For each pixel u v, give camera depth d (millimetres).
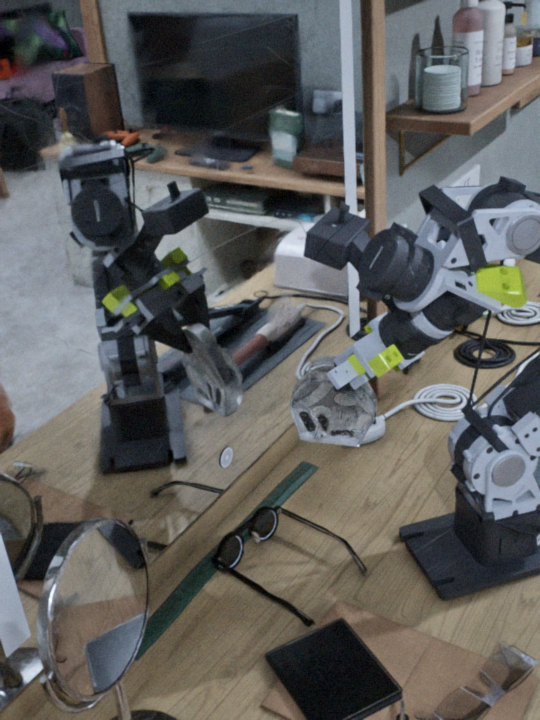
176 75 813
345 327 1243
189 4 807
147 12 762
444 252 832
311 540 1113
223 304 963
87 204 750
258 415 1083
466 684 897
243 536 1126
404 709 823
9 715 875
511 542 1019
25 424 743
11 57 649
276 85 960
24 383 731
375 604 1009
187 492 982
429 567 1038
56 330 750
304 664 922
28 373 733
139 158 794
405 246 824
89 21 707
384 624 976
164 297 870
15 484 748
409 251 828
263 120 953
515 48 1496
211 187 897
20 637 795
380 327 939
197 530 1106
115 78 746
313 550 1096
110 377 825
